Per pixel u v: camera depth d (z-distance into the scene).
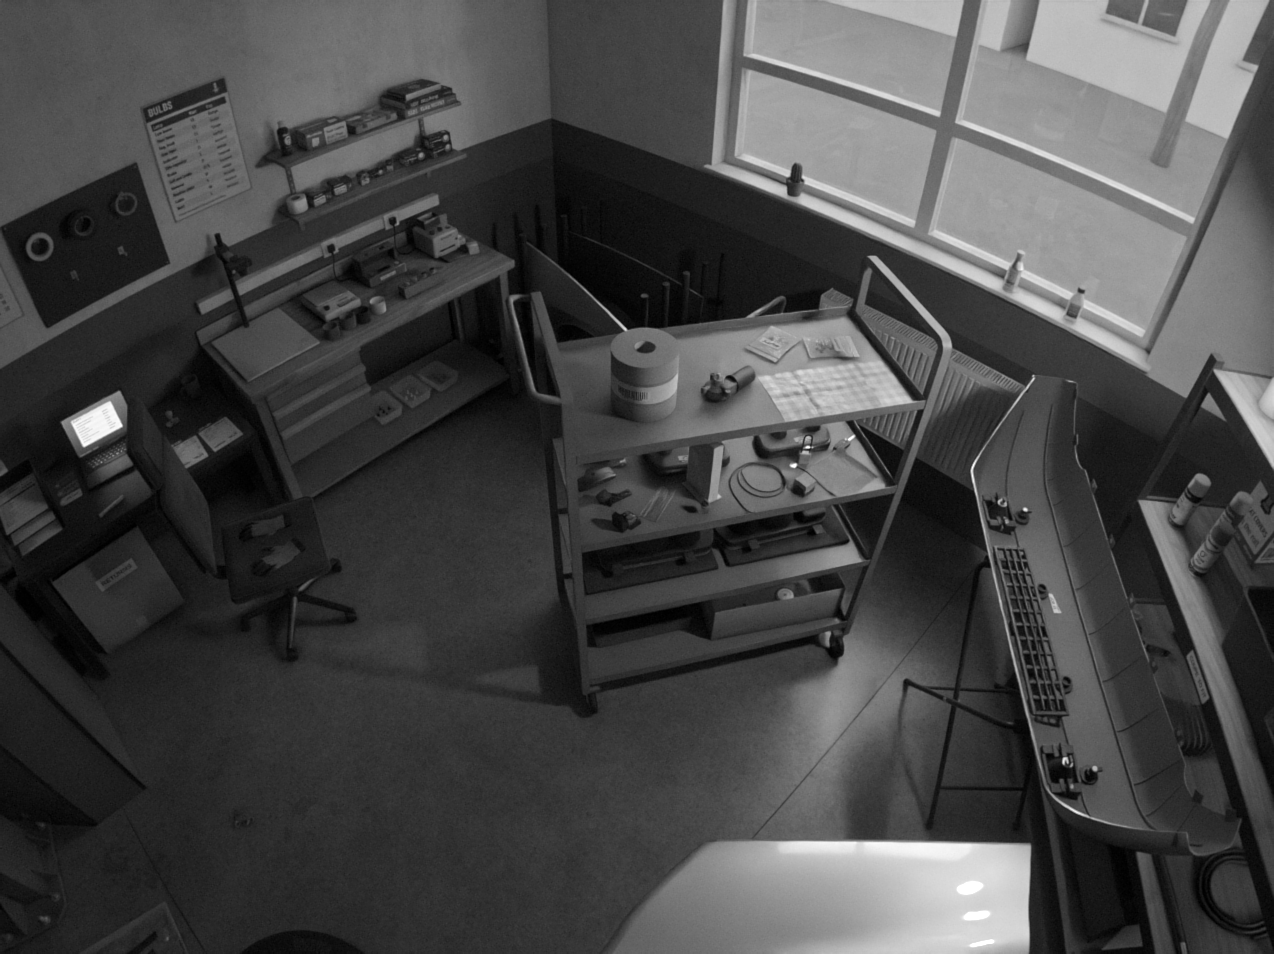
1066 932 2.389
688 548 2.897
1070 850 2.602
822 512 2.987
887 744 3.091
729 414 2.328
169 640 3.345
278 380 3.227
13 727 2.202
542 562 3.720
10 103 2.213
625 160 4.093
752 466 2.724
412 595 3.572
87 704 2.781
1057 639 2.414
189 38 2.599
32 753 2.309
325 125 3.156
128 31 2.397
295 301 3.662
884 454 3.955
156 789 2.842
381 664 3.314
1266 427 1.759
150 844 2.679
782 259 3.737
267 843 2.735
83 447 3.057
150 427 2.593
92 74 2.387
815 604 3.178
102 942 2.379
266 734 3.055
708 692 3.259
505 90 3.955
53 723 2.337
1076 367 2.933
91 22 2.273
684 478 2.678
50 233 2.583
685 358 2.514
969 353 3.277
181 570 3.629
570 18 3.755
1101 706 2.206
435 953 2.501
